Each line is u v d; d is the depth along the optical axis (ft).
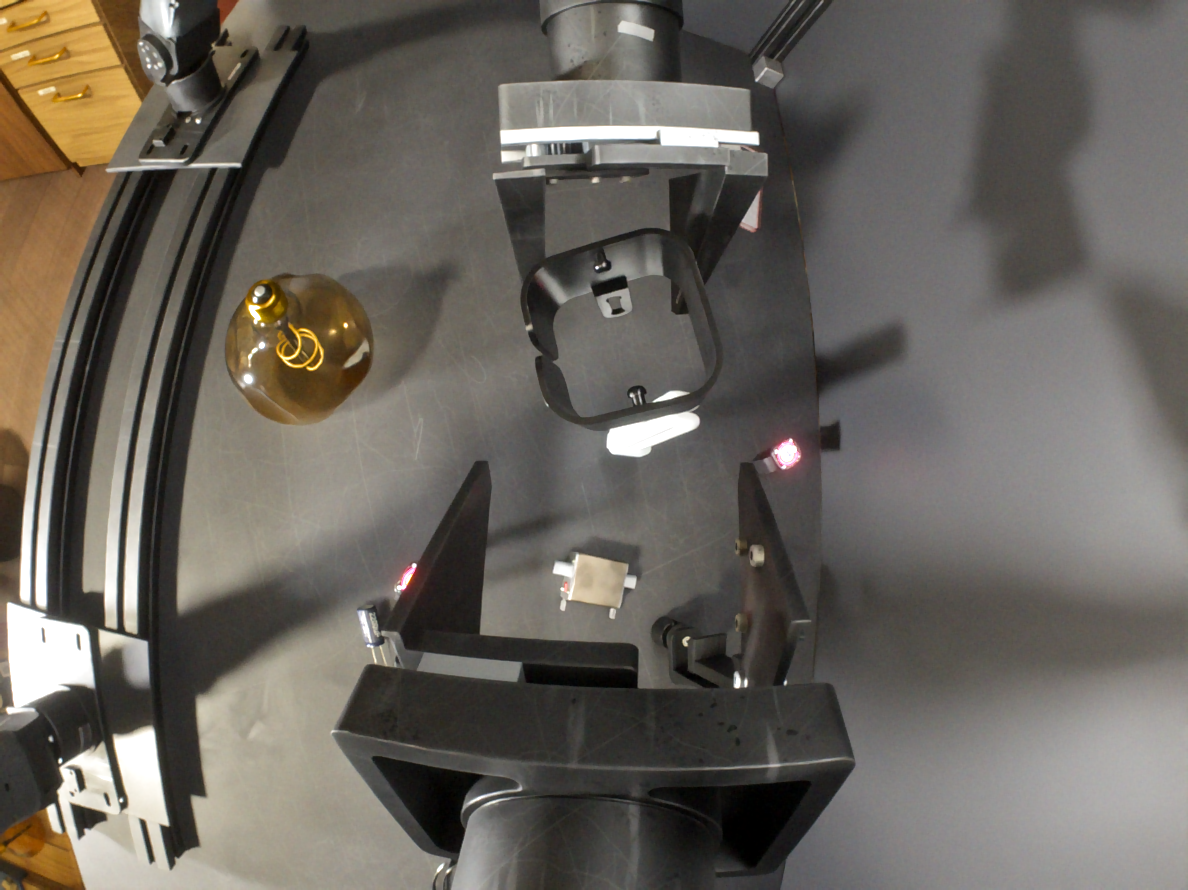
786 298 1.989
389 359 1.497
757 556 0.425
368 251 1.523
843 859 1.330
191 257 1.219
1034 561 0.981
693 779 0.250
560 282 0.750
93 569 1.096
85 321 1.080
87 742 0.821
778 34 1.991
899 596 1.429
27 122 2.170
